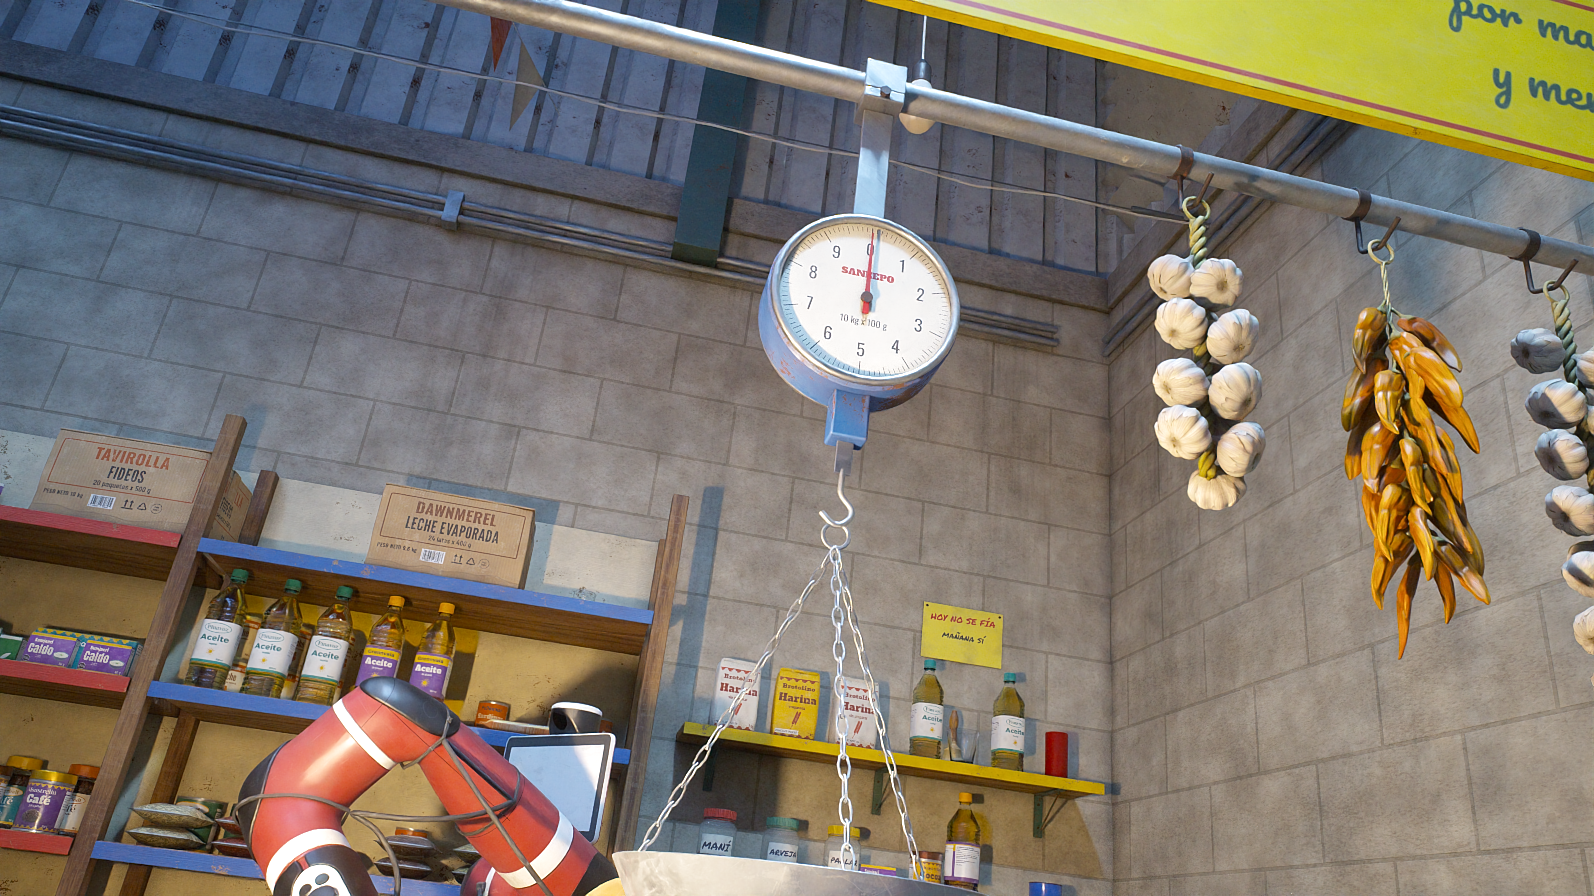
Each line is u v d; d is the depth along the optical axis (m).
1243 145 2.999
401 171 3.387
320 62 3.593
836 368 1.016
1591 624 1.070
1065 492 3.435
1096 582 3.338
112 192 3.169
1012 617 3.239
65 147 3.192
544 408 3.188
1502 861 1.782
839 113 3.999
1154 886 2.793
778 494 3.235
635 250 3.450
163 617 2.376
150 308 3.062
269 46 3.576
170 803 2.568
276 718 2.485
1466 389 2.050
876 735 2.896
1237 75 1.267
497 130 3.632
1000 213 3.975
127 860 2.188
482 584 2.536
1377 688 2.136
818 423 3.351
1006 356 3.583
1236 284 1.107
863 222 1.089
